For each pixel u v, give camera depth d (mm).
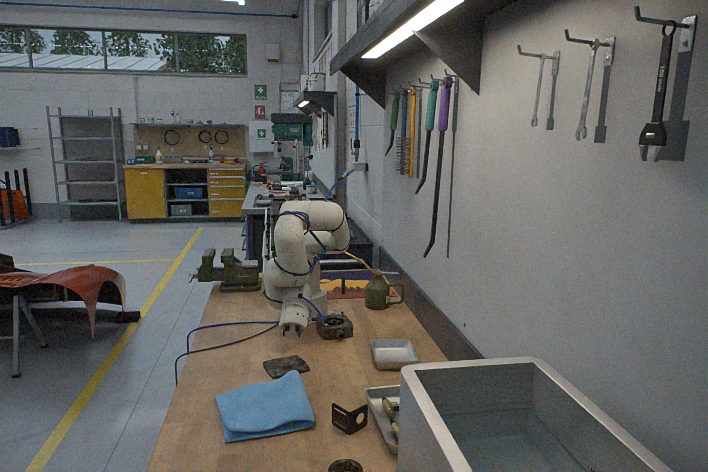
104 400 2762
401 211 1768
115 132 7993
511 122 944
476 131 1106
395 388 1112
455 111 1228
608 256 678
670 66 566
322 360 1292
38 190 7989
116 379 2991
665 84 542
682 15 548
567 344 779
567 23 760
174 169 8246
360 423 994
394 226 1876
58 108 7755
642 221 614
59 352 3336
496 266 1022
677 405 567
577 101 739
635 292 629
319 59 5508
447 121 1219
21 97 7677
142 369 3117
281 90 8258
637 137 620
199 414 1044
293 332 1362
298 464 893
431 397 690
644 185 610
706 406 529
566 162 770
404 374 663
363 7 1698
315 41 6202
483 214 1079
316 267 1552
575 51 741
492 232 1037
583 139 727
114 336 3599
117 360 3232
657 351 595
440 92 1334
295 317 1346
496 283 1023
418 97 1534
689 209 545
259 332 1463
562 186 782
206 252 1835
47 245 6273
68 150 7937
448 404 696
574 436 610
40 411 2649
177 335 3628
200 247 6262
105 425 2532
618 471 532
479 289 1109
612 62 662
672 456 576
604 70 678
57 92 7742
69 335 3607
